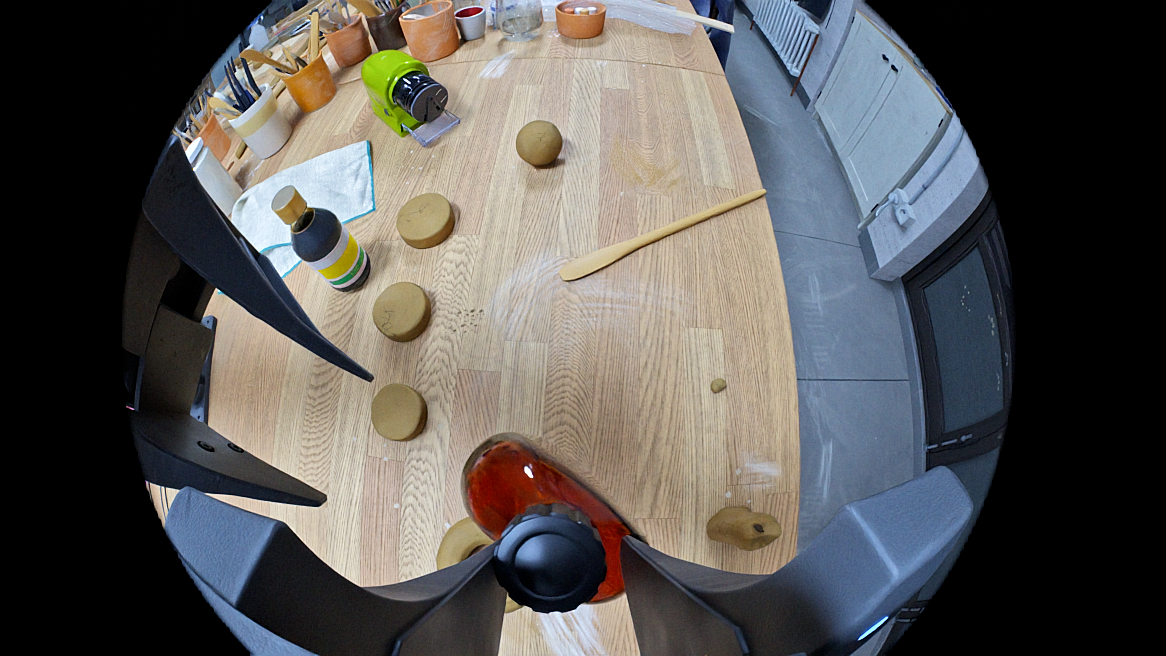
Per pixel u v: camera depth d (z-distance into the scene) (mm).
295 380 373
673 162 464
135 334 57
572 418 362
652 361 380
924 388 1080
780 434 354
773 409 362
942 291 996
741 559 314
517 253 419
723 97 519
